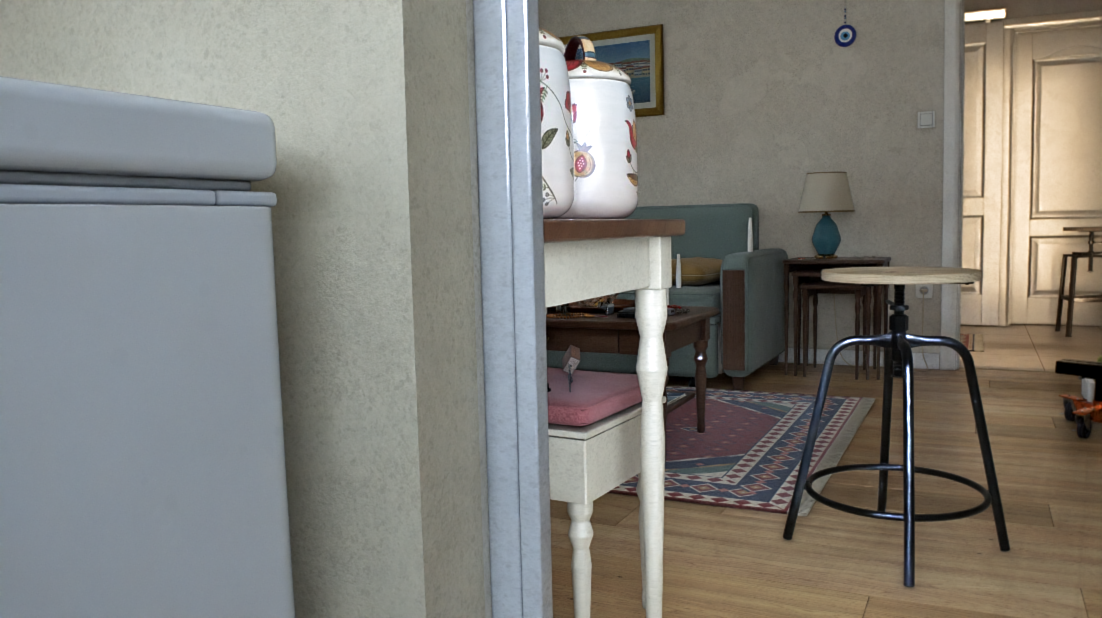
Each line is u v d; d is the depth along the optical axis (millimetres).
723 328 3855
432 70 748
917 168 4278
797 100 4506
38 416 518
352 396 770
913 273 1790
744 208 4523
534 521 826
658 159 4879
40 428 520
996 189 5879
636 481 2522
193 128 619
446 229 774
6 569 501
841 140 4428
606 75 1271
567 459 1413
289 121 772
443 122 766
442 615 782
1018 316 6041
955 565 1855
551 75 1029
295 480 812
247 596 675
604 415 1447
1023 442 2859
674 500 2358
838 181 4196
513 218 804
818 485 2434
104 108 554
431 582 765
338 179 753
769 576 1832
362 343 759
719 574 1851
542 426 825
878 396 3690
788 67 4509
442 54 761
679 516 2231
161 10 832
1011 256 5997
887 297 4338
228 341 653
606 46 4939
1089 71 5696
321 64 750
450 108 775
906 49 4245
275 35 770
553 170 1035
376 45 722
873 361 4369
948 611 1635
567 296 1088
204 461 635
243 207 664
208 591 640
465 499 813
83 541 547
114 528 567
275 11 767
